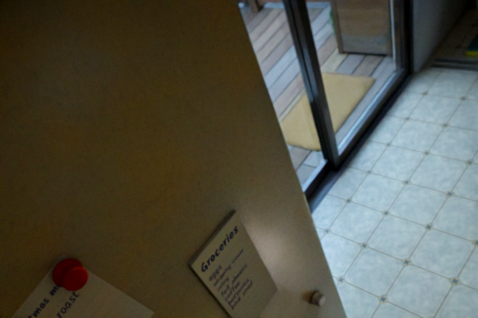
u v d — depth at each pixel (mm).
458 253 1850
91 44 314
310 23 1707
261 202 558
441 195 2044
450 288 1779
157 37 352
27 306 358
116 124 355
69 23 297
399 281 1884
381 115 2495
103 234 389
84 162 347
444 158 2157
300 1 1613
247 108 468
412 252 1937
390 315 1815
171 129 400
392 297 1856
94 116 338
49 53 295
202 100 415
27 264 344
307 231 688
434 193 2065
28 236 335
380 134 2421
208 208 484
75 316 400
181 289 504
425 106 2406
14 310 351
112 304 429
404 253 1950
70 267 357
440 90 2429
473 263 1800
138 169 390
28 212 328
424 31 2425
